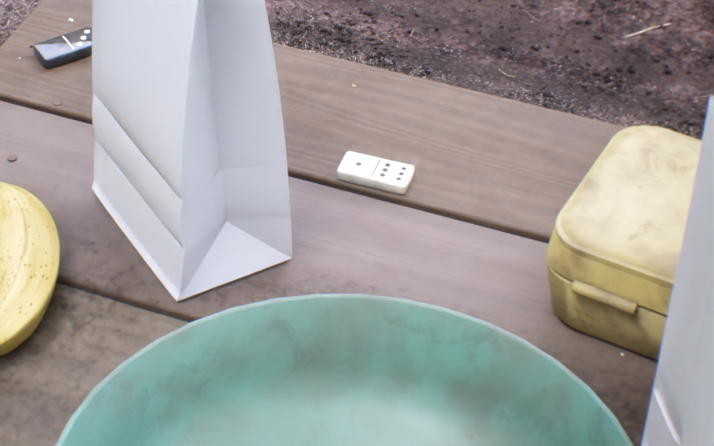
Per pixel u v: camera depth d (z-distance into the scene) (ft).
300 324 3.360
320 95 4.293
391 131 4.182
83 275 3.823
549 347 3.633
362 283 3.790
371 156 4.070
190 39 3.392
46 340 3.674
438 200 3.990
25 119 4.243
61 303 3.758
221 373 3.345
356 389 3.392
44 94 4.313
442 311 3.315
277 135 3.633
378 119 4.218
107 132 3.864
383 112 4.238
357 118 4.222
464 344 3.311
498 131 4.176
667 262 3.461
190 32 3.387
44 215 3.826
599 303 3.563
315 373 3.392
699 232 2.827
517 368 3.260
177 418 3.312
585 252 3.518
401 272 3.814
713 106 2.781
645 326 3.534
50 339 3.676
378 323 3.355
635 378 3.561
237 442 3.344
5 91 4.325
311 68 4.377
